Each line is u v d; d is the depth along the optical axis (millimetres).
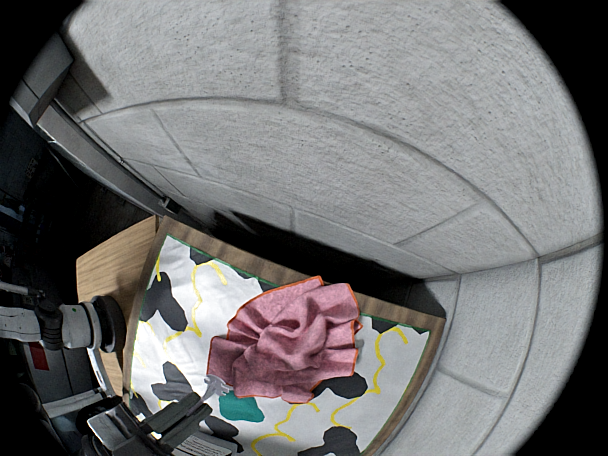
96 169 351
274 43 69
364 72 73
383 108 91
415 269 371
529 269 99
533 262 92
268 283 279
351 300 267
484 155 71
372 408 209
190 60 85
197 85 113
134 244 345
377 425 193
